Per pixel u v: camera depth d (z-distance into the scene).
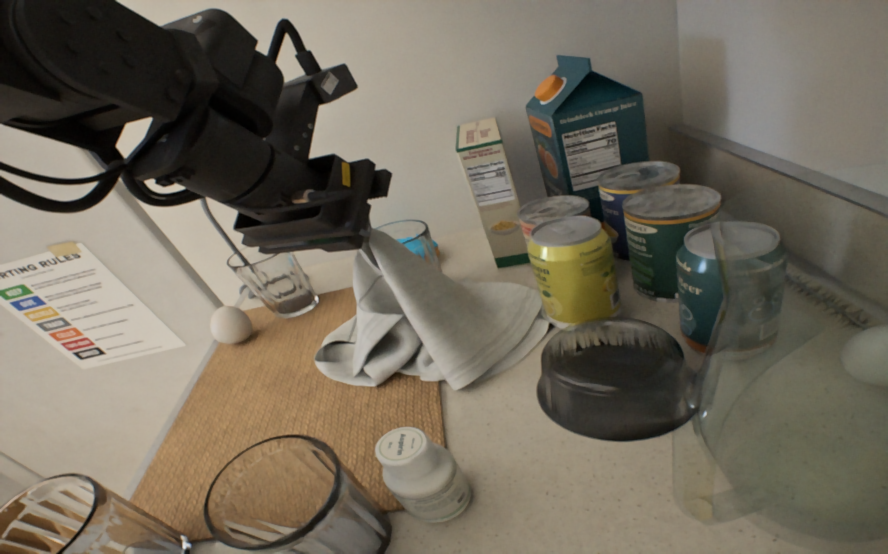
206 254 0.729
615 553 0.274
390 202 0.691
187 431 0.457
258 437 0.427
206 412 0.477
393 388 0.442
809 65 0.393
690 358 0.393
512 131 0.636
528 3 0.542
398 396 0.431
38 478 1.165
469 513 0.319
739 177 0.520
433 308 0.429
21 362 0.914
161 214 0.683
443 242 0.709
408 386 0.440
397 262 0.423
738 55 0.477
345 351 0.498
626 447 0.334
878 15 0.318
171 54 0.240
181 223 0.694
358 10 0.538
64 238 0.751
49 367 0.926
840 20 0.348
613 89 0.506
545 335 0.464
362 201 0.332
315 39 0.554
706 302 0.346
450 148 0.646
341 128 0.621
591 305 0.421
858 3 0.329
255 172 0.294
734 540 0.265
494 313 0.490
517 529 0.301
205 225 0.698
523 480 0.331
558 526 0.296
